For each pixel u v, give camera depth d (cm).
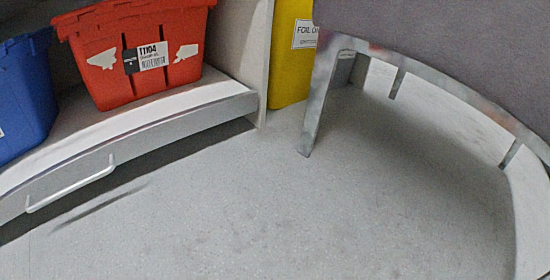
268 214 35.0
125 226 27.6
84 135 28.6
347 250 30.3
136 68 35.6
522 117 12.0
